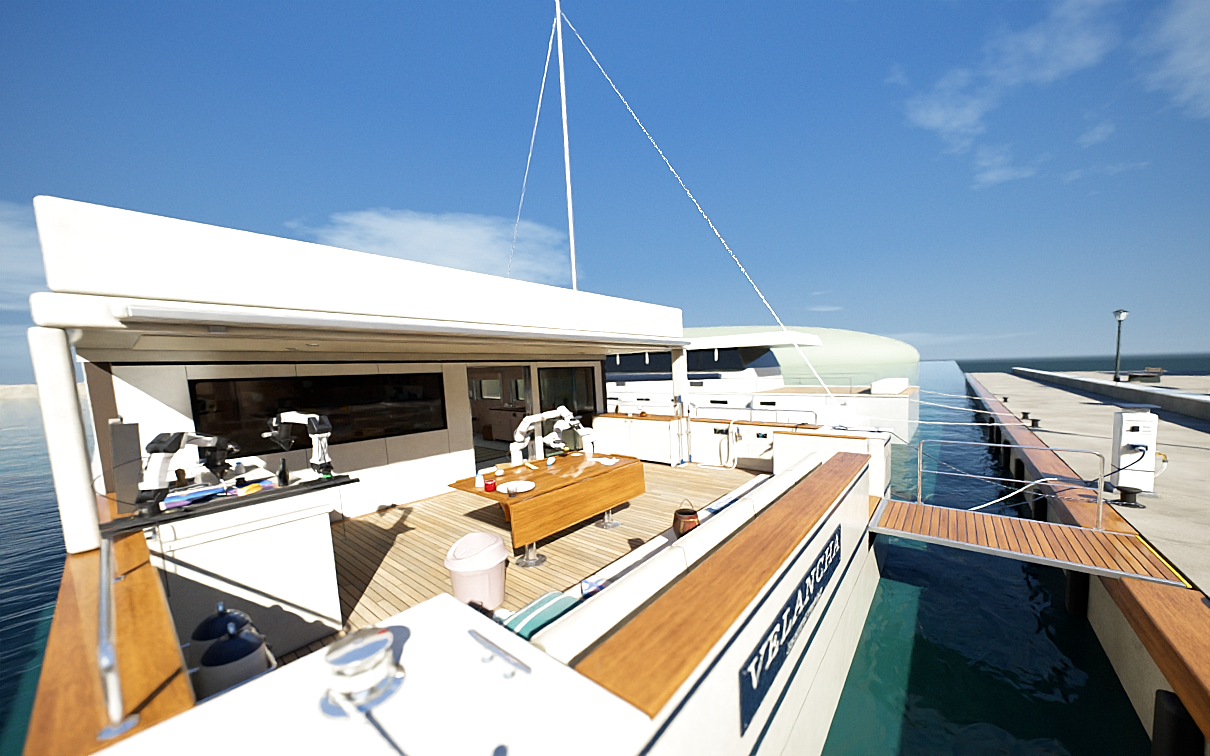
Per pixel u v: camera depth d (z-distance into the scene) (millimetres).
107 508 2462
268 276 2309
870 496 4100
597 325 4448
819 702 2140
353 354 3939
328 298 2532
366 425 9286
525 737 838
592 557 2957
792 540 1730
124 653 1136
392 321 2660
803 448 4414
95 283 1844
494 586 2338
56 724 906
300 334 2394
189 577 1756
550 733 846
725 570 1495
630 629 1174
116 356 2823
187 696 975
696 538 1778
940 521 3419
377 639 981
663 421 5536
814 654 2046
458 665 1050
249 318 2078
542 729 856
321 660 1084
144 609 1354
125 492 2077
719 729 1199
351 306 2629
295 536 2038
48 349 1734
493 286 3437
